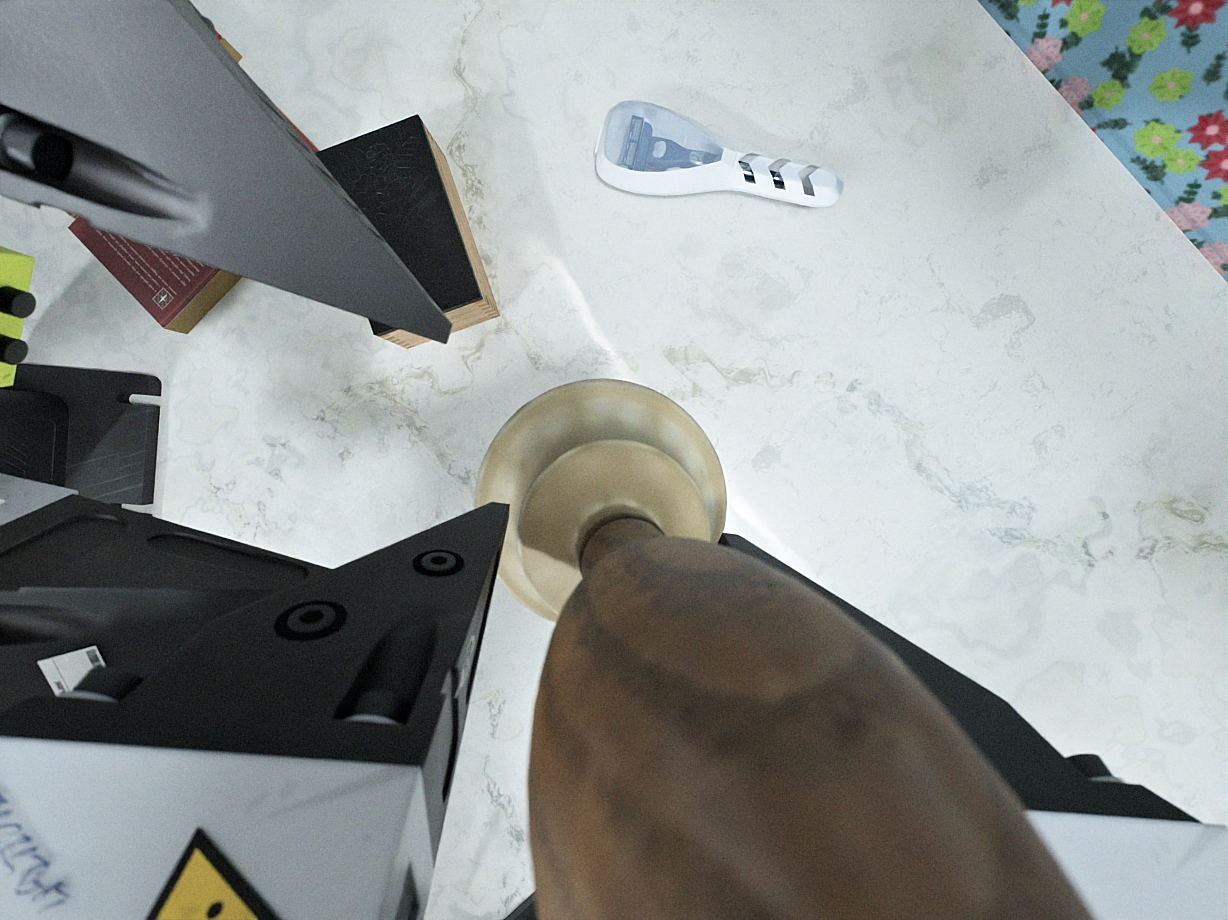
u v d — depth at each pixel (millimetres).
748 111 372
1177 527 365
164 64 66
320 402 388
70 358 395
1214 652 366
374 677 61
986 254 367
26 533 88
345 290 87
